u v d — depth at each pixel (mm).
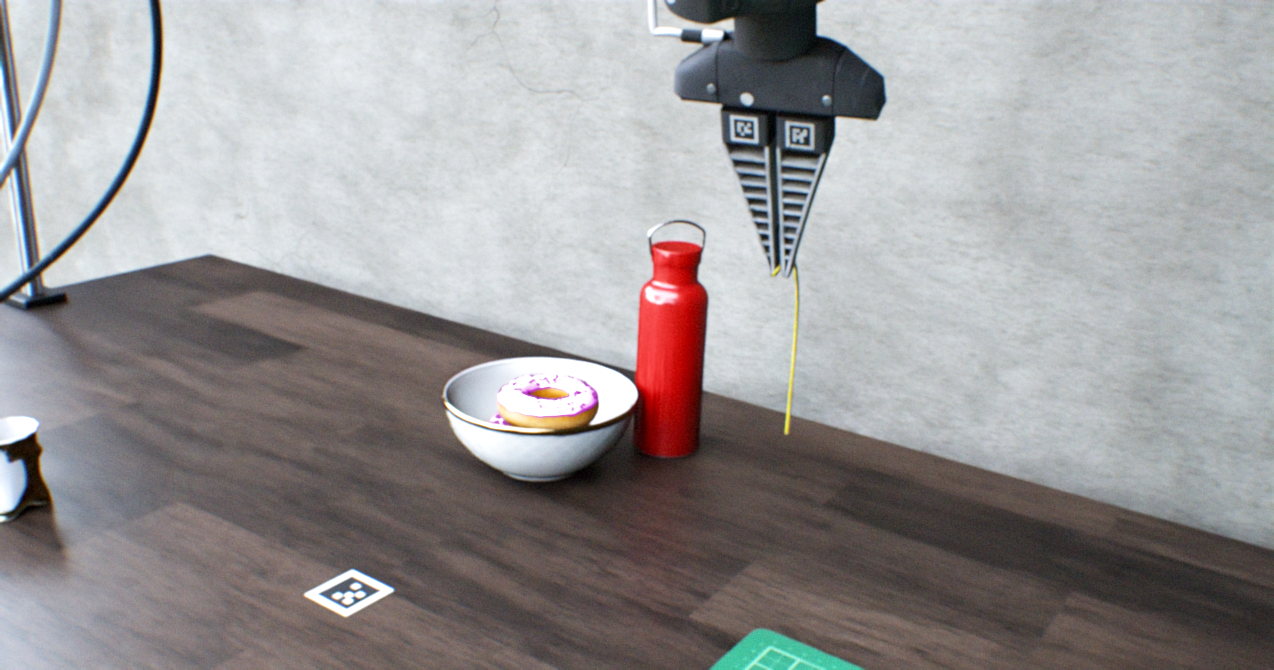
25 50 2233
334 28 1746
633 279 1542
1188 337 1166
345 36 1736
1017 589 1027
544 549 1050
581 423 1165
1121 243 1180
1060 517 1163
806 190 751
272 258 1964
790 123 723
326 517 1089
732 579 1017
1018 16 1183
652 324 1201
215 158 1986
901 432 1371
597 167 1530
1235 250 1123
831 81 690
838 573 1036
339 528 1071
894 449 1299
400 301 1811
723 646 921
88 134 2183
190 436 1244
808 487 1196
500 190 1637
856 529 1116
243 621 924
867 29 1276
